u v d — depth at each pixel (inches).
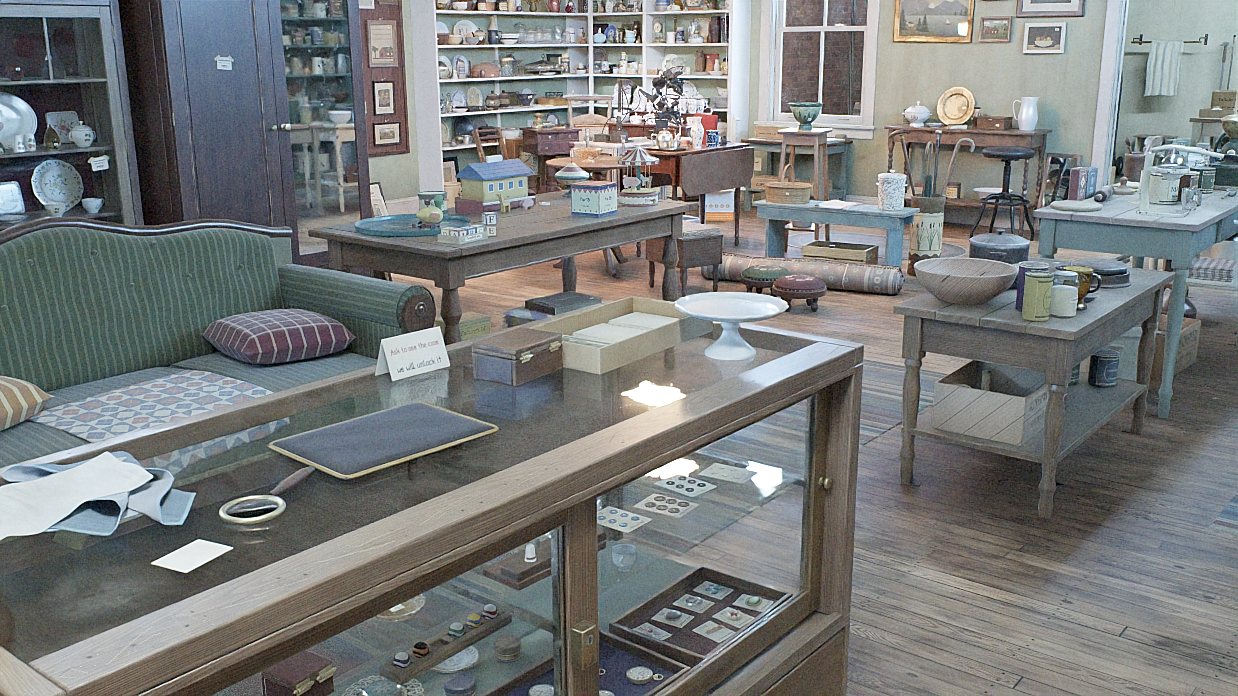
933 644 112.22
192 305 150.62
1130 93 488.31
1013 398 142.95
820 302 257.92
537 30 425.59
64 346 138.26
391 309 147.14
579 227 175.21
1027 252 155.33
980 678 106.22
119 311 143.09
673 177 300.04
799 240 336.23
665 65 424.17
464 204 188.06
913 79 366.90
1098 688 104.48
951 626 115.63
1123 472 156.23
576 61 443.87
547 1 426.30
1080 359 141.22
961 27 353.34
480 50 405.00
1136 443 167.34
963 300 145.26
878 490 150.52
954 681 105.75
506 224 176.86
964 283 142.53
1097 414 155.53
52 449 116.24
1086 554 131.54
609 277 286.40
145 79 207.11
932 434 148.39
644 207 193.83
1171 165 177.43
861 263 276.91
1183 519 140.92
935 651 110.94
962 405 147.20
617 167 278.58
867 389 193.20
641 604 86.16
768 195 287.34
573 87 444.91
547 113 436.92
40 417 124.30
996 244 153.85
